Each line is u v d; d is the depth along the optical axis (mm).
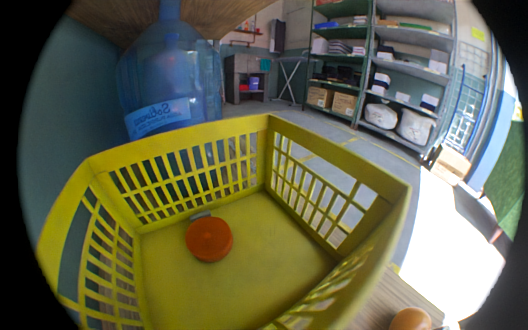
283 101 2839
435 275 209
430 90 889
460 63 449
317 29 1413
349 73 1613
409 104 930
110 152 126
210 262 196
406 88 1133
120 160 140
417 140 985
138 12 153
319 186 674
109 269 77
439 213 453
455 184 611
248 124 254
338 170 800
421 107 836
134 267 131
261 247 234
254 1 244
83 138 175
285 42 2428
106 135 301
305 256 220
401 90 1196
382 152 1085
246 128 256
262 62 2047
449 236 316
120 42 259
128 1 94
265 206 321
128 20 162
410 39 753
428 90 910
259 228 269
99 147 252
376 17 998
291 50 2410
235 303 144
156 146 172
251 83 2356
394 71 1177
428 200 552
